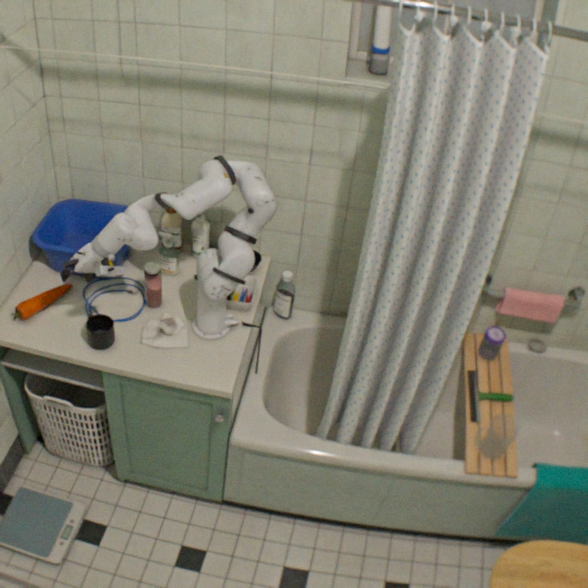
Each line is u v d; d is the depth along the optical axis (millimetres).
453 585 1977
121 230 1812
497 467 1825
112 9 2082
